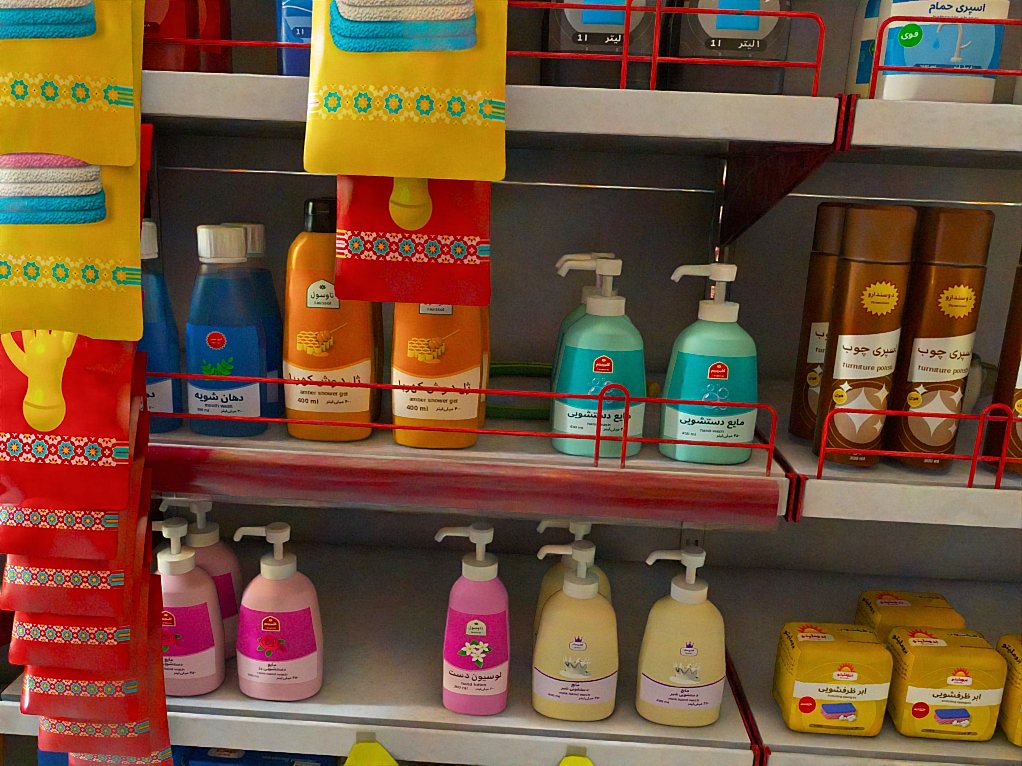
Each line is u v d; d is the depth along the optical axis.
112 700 0.705
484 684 0.810
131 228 0.630
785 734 0.813
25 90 0.603
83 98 0.603
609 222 1.069
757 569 1.162
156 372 0.736
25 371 0.641
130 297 0.635
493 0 0.583
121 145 0.613
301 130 0.798
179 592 0.802
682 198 1.058
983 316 1.075
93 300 0.632
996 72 0.646
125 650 0.692
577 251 1.079
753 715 0.840
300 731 0.800
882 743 0.806
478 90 0.589
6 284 0.632
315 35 0.595
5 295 0.634
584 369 0.733
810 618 1.035
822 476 0.734
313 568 1.109
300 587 0.815
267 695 0.826
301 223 1.086
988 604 1.091
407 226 0.651
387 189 0.643
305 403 0.754
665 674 0.803
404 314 0.729
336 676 0.875
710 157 0.995
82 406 0.642
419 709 0.827
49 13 0.592
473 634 0.797
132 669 0.709
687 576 0.802
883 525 1.148
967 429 0.898
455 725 0.809
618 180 1.056
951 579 1.158
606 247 1.076
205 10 0.747
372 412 0.778
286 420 0.739
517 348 1.113
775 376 1.106
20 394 0.642
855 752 0.797
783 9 0.663
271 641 0.810
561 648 0.798
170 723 0.805
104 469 0.646
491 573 0.792
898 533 1.149
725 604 1.061
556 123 0.659
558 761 0.795
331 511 1.180
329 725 0.798
